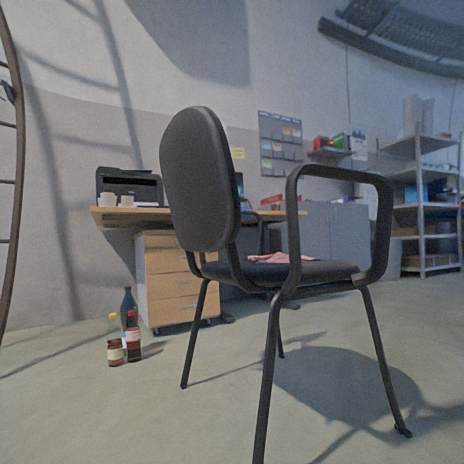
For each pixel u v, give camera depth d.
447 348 1.167
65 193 1.887
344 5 3.231
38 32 1.871
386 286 2.728
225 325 1.658
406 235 3.256
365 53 3.434
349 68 3.299
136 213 1.408
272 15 2.755
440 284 2.663
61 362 1.199
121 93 2.068
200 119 0.507
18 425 0.829
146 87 2.158
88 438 0.716
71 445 0.707
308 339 1.360
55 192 1.859
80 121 1.936
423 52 3.863
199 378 1.008
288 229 0.504
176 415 0.784
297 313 1.861
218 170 0.499
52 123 1.858
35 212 1.803
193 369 1.086
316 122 3.020
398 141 3.242
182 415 0.783
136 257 1.858
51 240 1.844
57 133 1.869
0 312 1.132
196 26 2.366
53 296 1.844
